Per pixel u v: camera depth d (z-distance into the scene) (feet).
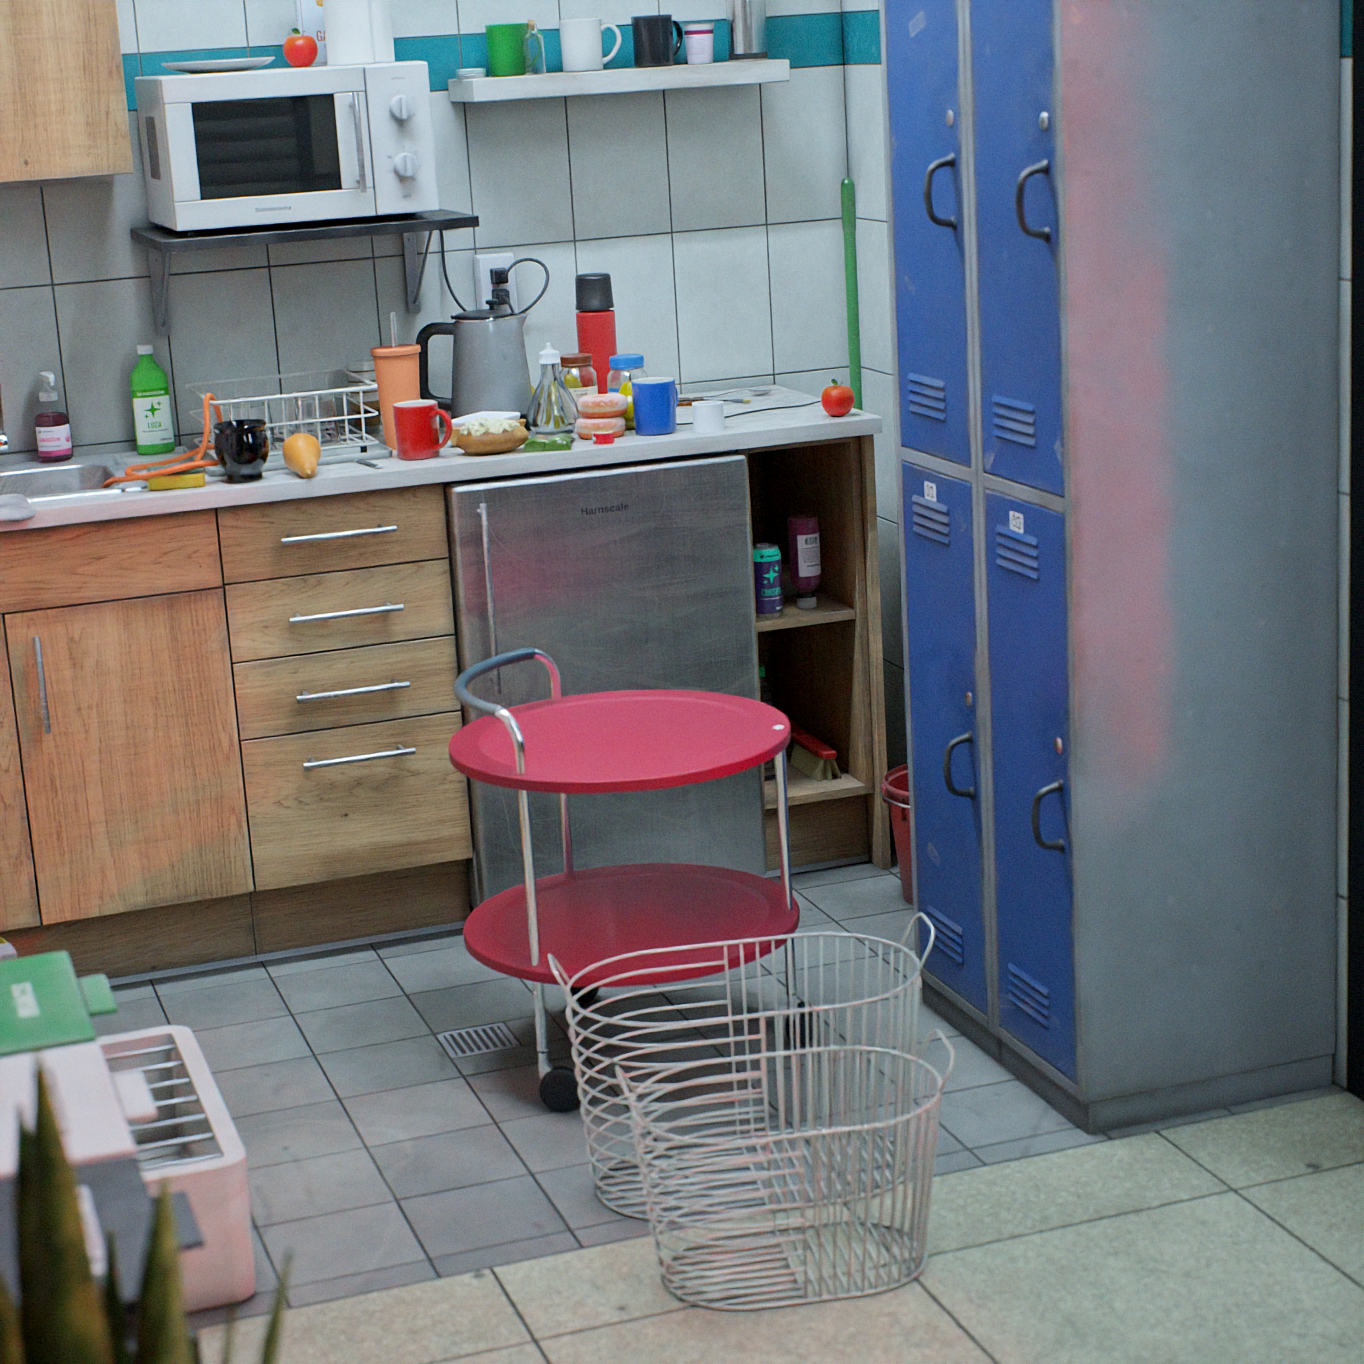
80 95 14.621
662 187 16.789
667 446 15.262
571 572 15.236
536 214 16.560
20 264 15.605
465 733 13.472
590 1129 12.837
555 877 14.239
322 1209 12.128
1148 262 11.548
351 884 15.571
